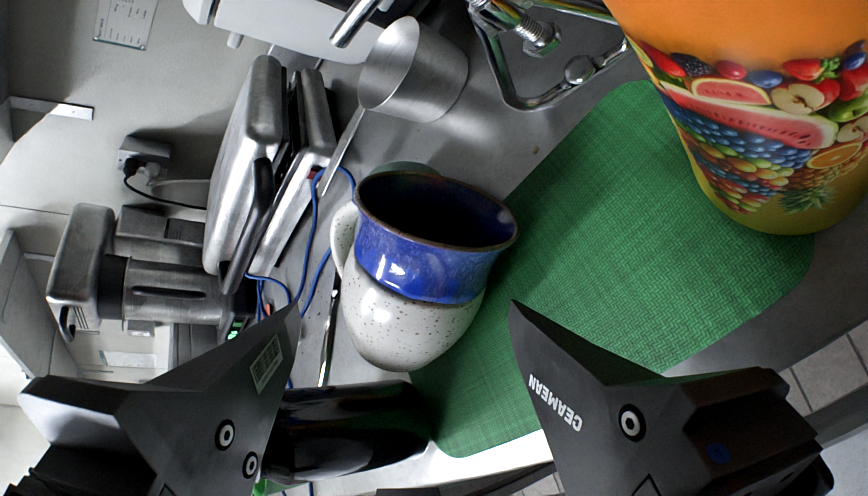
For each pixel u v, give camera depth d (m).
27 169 0.550
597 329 0.162
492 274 0.220
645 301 0.146
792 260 0.098
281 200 0.450
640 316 0.146
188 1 0.246
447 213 0.218
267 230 0.488
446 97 0.265
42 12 0.341
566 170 0.187
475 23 0.142
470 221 0.212
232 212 0.426
